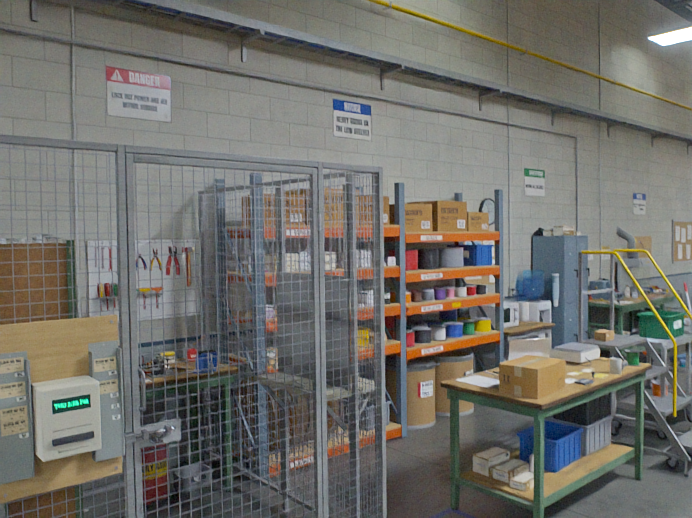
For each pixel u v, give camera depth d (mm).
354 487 3220
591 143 9073
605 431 4497
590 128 9047
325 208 4932
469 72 7128
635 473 4480
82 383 2146
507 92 7252
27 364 2118
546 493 3722
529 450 4158
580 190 8875
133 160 2403
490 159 7422
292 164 2908
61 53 4173
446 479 4566
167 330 4723
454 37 6939
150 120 4602
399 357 5520
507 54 7607
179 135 4761
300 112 5528
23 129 4026
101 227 4378
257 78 5222
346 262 3162
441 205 5898
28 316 2284
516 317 7041
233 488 4451
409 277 5564
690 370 5984
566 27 8558
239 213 5129
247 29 4959
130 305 2402
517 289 7848
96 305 4345
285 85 5415
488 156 7394
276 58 5346
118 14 4427
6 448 2070
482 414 6209
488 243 7394
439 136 6793
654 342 5345
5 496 2097
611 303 5466
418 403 5766
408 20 6437
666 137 10769
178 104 4751
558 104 7925
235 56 5076
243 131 5140
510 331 6709
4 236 3963
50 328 2193
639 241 10138
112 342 2340
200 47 4865
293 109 5477
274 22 5325
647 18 10320
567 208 8639
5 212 3964
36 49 4067
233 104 5072
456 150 6992
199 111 4870
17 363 2117
